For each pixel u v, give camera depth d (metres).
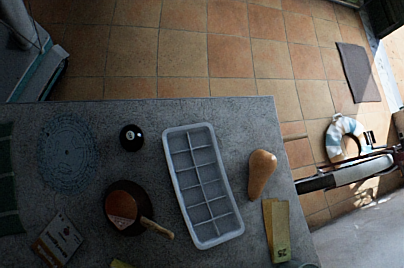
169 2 1.171
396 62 3.062
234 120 0.538
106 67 0.780
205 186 0.426
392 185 2.193
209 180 0.438
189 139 0.416
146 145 0.355
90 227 0.194
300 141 1.654
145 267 0.254
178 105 0.438
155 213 0.321
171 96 1.068
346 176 0.843
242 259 0.419
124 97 0.843
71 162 0.202
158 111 0.397
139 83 0.931
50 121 0.177
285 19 1.932
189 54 1.220
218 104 0.518
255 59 1.593
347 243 1.066
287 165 0.607
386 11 2.884
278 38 1.813
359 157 1.116
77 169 0.210
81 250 0.156
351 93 2.240
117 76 0.830
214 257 0.376
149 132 0.368
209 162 0.453
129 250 0.244
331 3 2.493
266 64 1.653
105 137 0.284
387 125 2.468
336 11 2.510
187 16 1.261
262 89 1.563
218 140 0.489
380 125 2.386
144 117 0.368
